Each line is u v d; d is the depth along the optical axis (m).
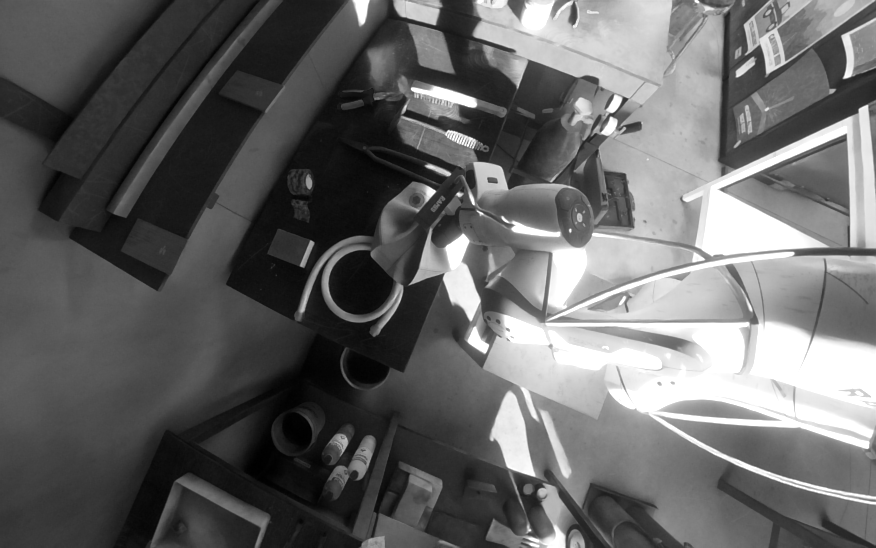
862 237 0.724
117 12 0.279
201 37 0.339
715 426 1.360
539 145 0.955
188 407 0.670
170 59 0.319
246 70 0.373
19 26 0.215
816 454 1.312
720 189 1.689
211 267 0.604
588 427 1.373
